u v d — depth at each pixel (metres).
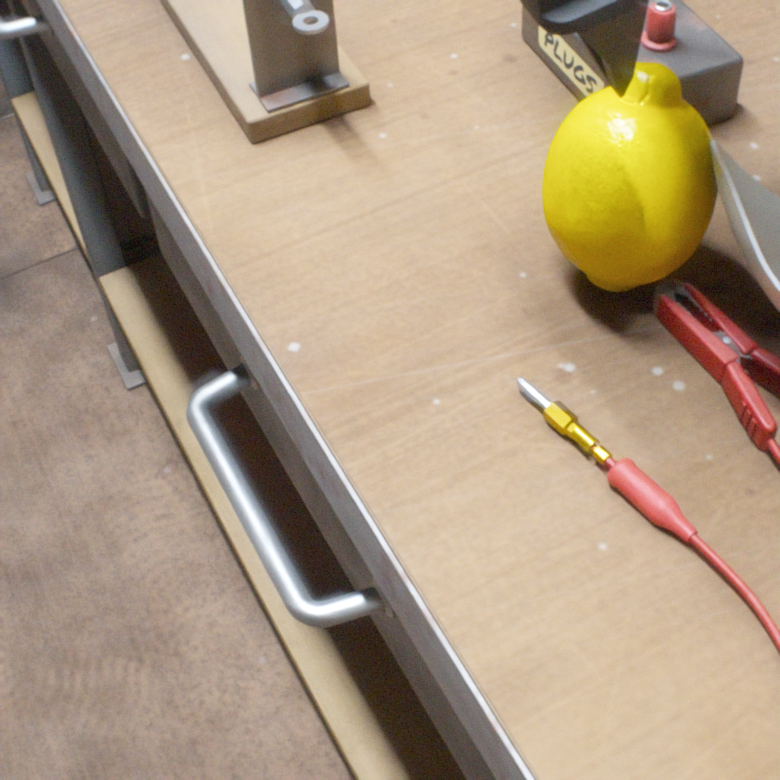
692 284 0.470
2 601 1.426
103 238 1.451
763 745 0.351
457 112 0.544
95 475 1.538
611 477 0.406
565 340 0.455
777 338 0.450
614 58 0.336
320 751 1.291
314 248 0.493
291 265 0.487
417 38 0.582
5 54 1.682
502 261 0.483
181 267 0.705
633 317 0.460
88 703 1.338
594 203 0.419
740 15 0.585
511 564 0.395
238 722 1.316
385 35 0.585
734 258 0.478
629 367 0.445
